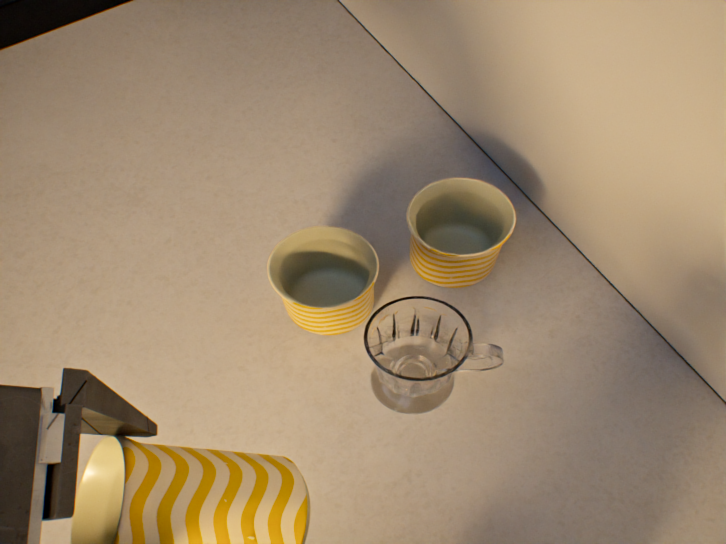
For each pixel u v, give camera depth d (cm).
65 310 79.9
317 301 79.0
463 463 73.1
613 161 67.0
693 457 73.0
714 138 54.8
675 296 71.4
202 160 87.2
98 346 78.3
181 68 92.5
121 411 40.0
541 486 72.1
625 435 74.0
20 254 82.6
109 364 77.5
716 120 53.5
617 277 78.5
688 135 56.9
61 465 33.9
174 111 90.0
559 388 75.9
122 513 39.9
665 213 65.1
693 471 72.5
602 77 61.3
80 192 85.7
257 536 43.5
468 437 74.1
